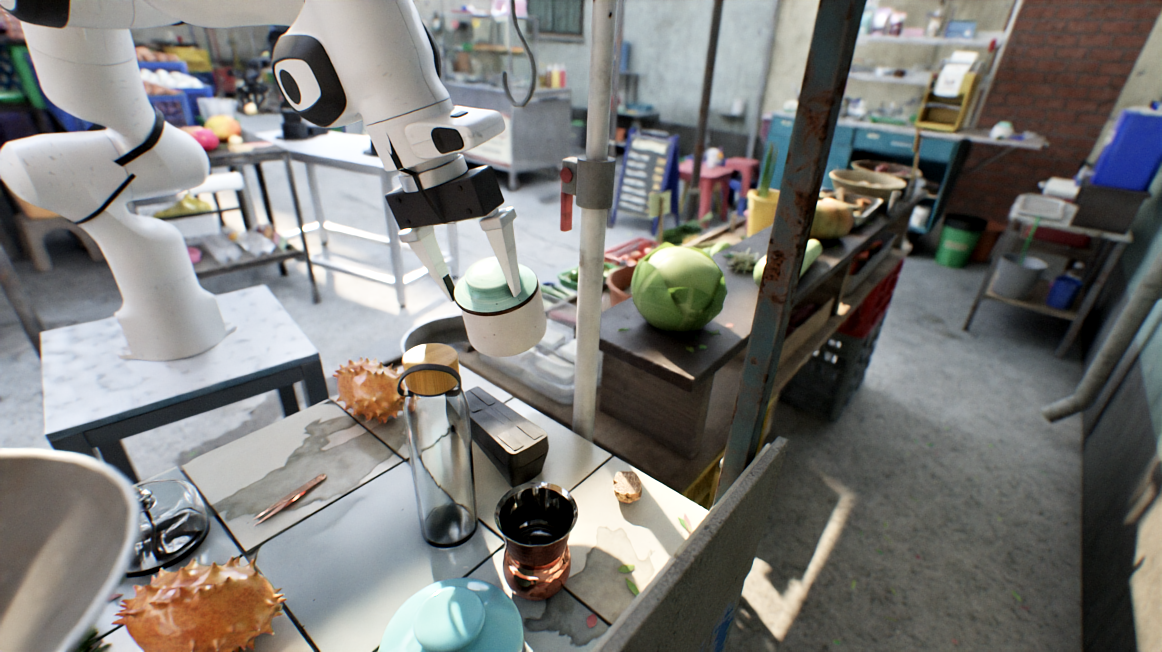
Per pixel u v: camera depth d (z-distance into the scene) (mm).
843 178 1895
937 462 1976
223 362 990
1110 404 1979
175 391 907
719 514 471
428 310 2818
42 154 789
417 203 570
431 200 561
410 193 566
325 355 2390
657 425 999
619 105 6842
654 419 999
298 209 2582
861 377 2295
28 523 275
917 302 3239
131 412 865
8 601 261
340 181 4965
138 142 838
